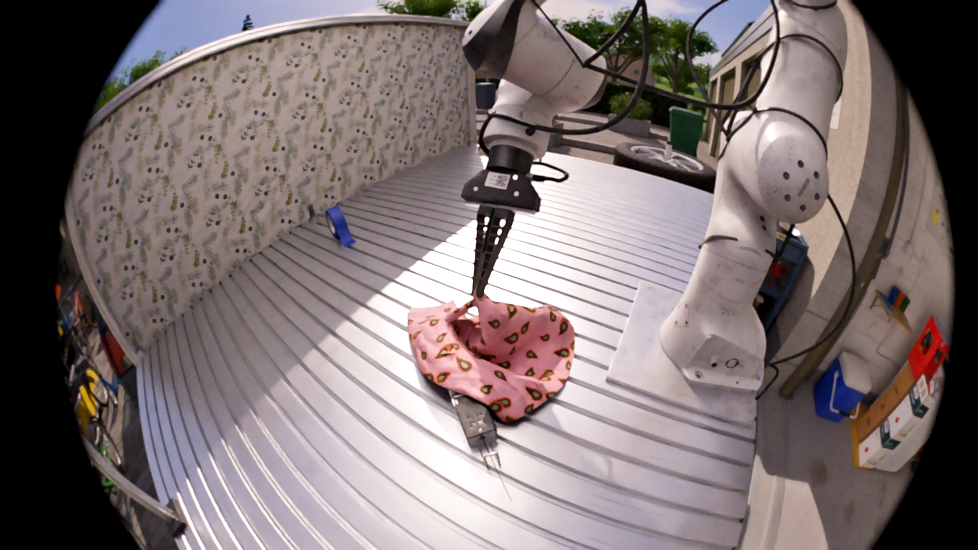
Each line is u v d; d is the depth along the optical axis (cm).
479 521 27.9
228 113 49.2
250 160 63.0
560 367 45.5
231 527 19.9
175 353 41.8
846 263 73.3
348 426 36.9
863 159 47.2
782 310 125.7
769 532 64.0
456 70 124.1
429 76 112.3
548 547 25.1
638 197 98.6
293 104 67.8
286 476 28.9
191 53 25.7
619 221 83.1
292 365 44.4
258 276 65.9
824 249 86.6
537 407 40.4
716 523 23.3
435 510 28.9
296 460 31.2
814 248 97.4
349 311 55.5
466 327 47.5
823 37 8.5
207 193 53.3
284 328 51.3
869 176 47.8
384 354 47.6
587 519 27.5
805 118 15.3
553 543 25.5
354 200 101.4
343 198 101.6
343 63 75.5
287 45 54.0
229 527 19.4
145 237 36.4
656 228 80.6
